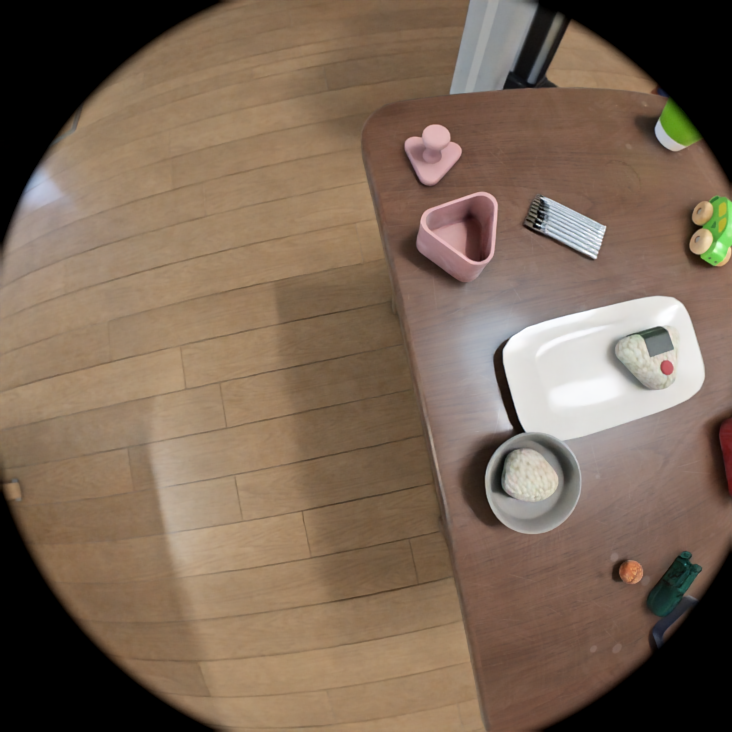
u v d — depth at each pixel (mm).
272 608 1051
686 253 414
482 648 354
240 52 1317
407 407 1133
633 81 1323
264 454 1112
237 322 1165
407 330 400
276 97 1282
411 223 415
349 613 1050
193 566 1064
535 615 359
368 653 1034
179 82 1299
